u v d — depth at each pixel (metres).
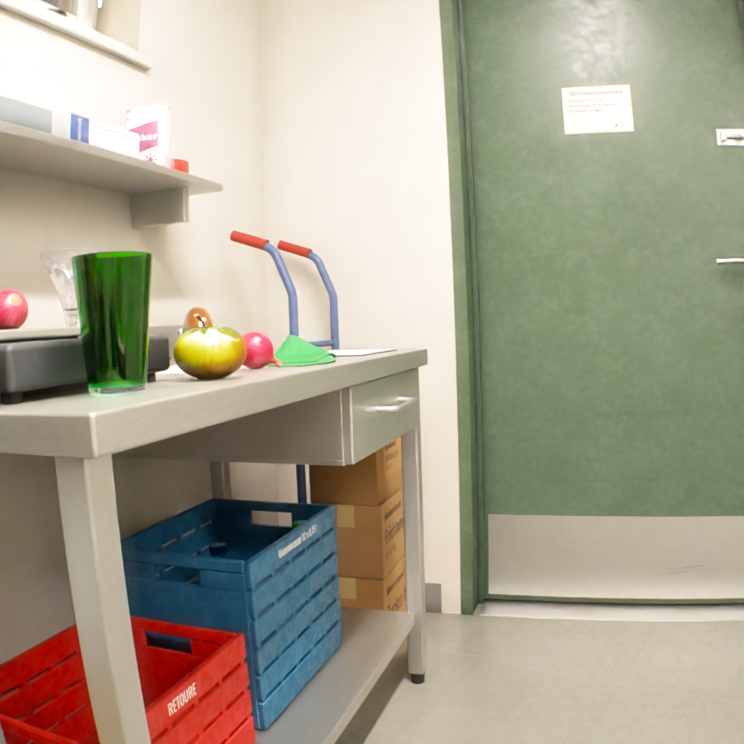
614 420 2.127
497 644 1.967
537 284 2.162
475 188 2.191
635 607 2.134
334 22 2.159
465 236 2.113
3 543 1.213
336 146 2.194
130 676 0.643
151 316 1.699
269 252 1.884
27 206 1.281
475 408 2.224
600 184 2.076
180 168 1.562
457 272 2.113
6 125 0.981
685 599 2.099
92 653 0.625
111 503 0.635
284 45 2.216
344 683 1.387
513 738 1.468
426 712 1.611
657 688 1.618
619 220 2.070
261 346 1.094
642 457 2.110
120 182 1.455
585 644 1.918
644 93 2.006
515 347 2.199
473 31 2.143
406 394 1.581
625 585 2.153
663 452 2.089
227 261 2.058
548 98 2.096
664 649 1.828
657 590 2.123
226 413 0.806
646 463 2.107
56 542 1.356
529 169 2.136
